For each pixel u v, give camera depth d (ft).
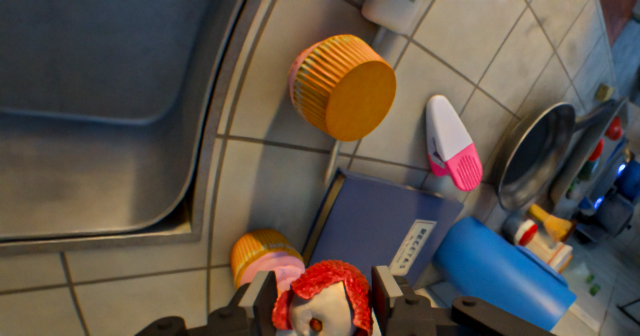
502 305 1.348
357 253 0.969
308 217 0.775
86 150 0.322
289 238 0.756
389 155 0.895
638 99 15.793
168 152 0.493
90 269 0.275
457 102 0.982
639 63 11.754
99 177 0.326
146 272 0.406
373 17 0.515
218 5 0.407
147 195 0.409
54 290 0.207
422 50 0.728
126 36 0.354
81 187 0.275
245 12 0.340
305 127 0.607
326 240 0.813
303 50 0.486
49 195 0.204
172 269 0.470
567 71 1.428
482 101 1.083
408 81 0.766
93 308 0.295
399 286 0.382
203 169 0.444
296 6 0.411
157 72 0.498
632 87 13.237
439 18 0.693
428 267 1.612
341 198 0.770
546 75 1.303
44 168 0.209
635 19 8.083
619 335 2.801
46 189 0.201
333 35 0.516
